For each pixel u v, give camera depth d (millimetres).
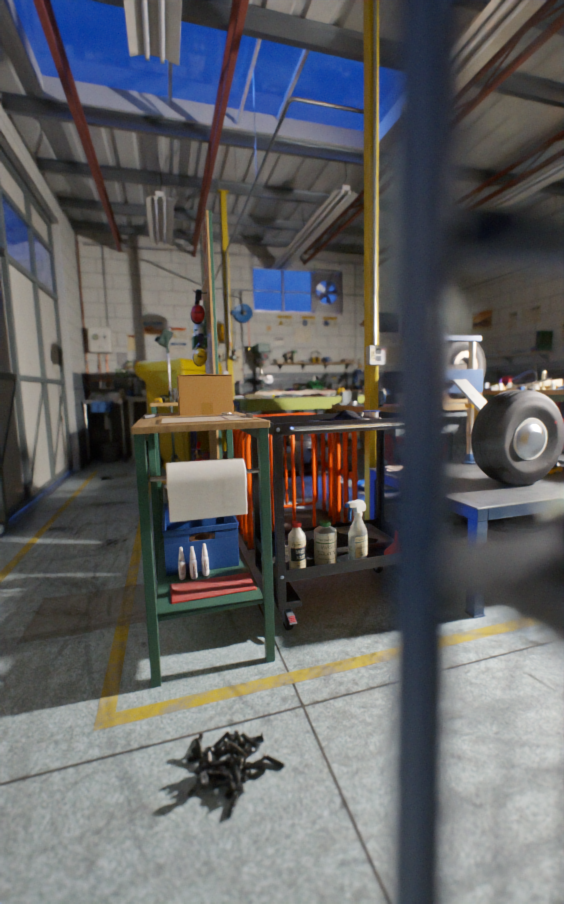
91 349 5382
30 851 797
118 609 1688
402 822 185
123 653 1399
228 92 2635
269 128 3487
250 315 4495
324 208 4152
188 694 1202
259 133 3493
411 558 165
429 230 142
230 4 2341
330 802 878
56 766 979
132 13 1964
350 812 856
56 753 1015
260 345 5801
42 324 4074
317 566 1473
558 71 2936
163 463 4703
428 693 159
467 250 180
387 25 2506
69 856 787
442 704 196
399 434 168
